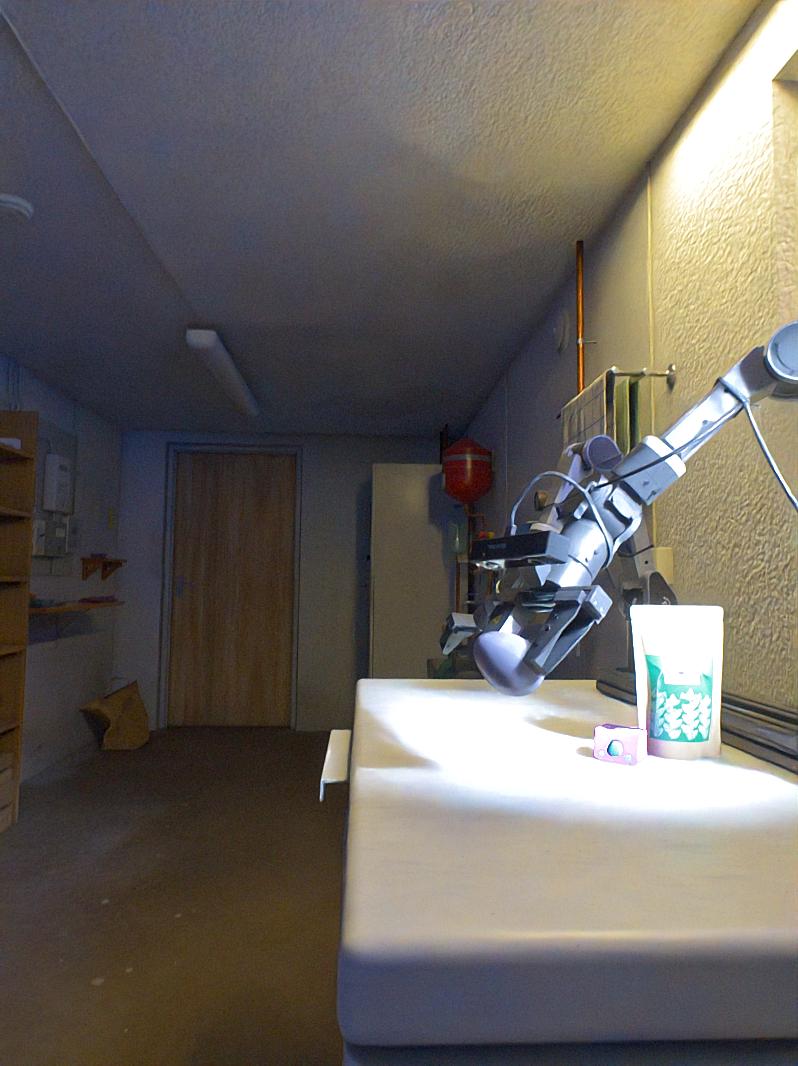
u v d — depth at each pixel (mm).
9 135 1639
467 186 1828
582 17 1278
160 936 2016
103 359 3316
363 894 445
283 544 4987
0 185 1850
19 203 1897
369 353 3182
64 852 2622
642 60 1381
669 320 1592
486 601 1208
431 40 1336
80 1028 1600
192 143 1661
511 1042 390
